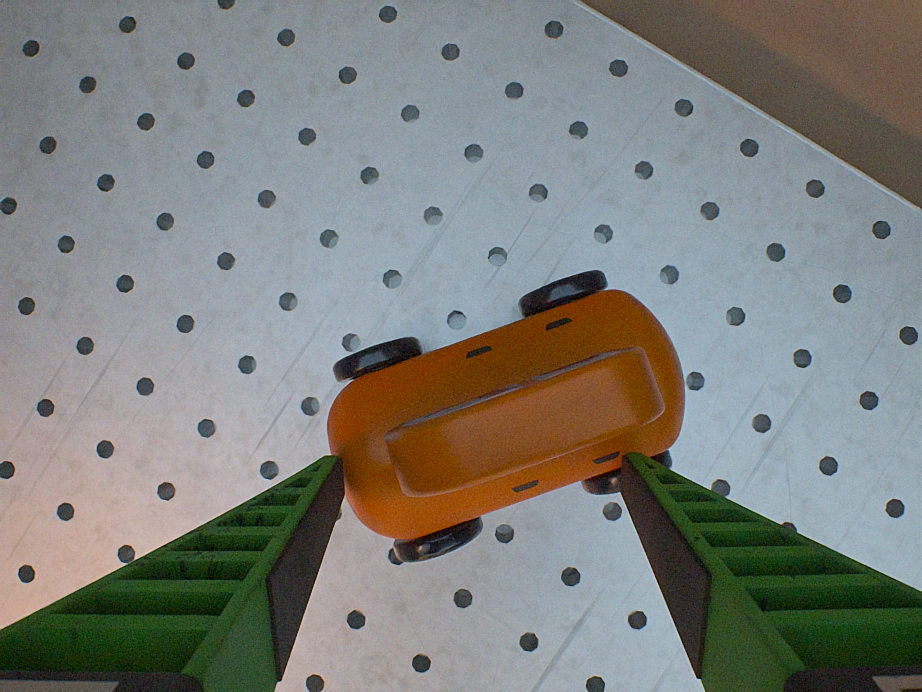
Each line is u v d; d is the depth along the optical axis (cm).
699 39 29.7
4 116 21.7
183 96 21.5
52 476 21.1
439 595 20.5
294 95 21.4
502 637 20.4
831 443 20.3
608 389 13.1
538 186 21.3
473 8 21.3
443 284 21.0
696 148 20.9
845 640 9.4
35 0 21.9
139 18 21.7
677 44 31.0
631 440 17.2
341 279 21.1
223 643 9.1
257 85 21.5
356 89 21.3
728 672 10.2
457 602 20.8
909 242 20.5
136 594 10.5
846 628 9.4
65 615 9.8
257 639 10.6
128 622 9.6
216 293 21.2
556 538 20.5
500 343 17.6
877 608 10.5
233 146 21.4
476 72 21.2
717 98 20.9
